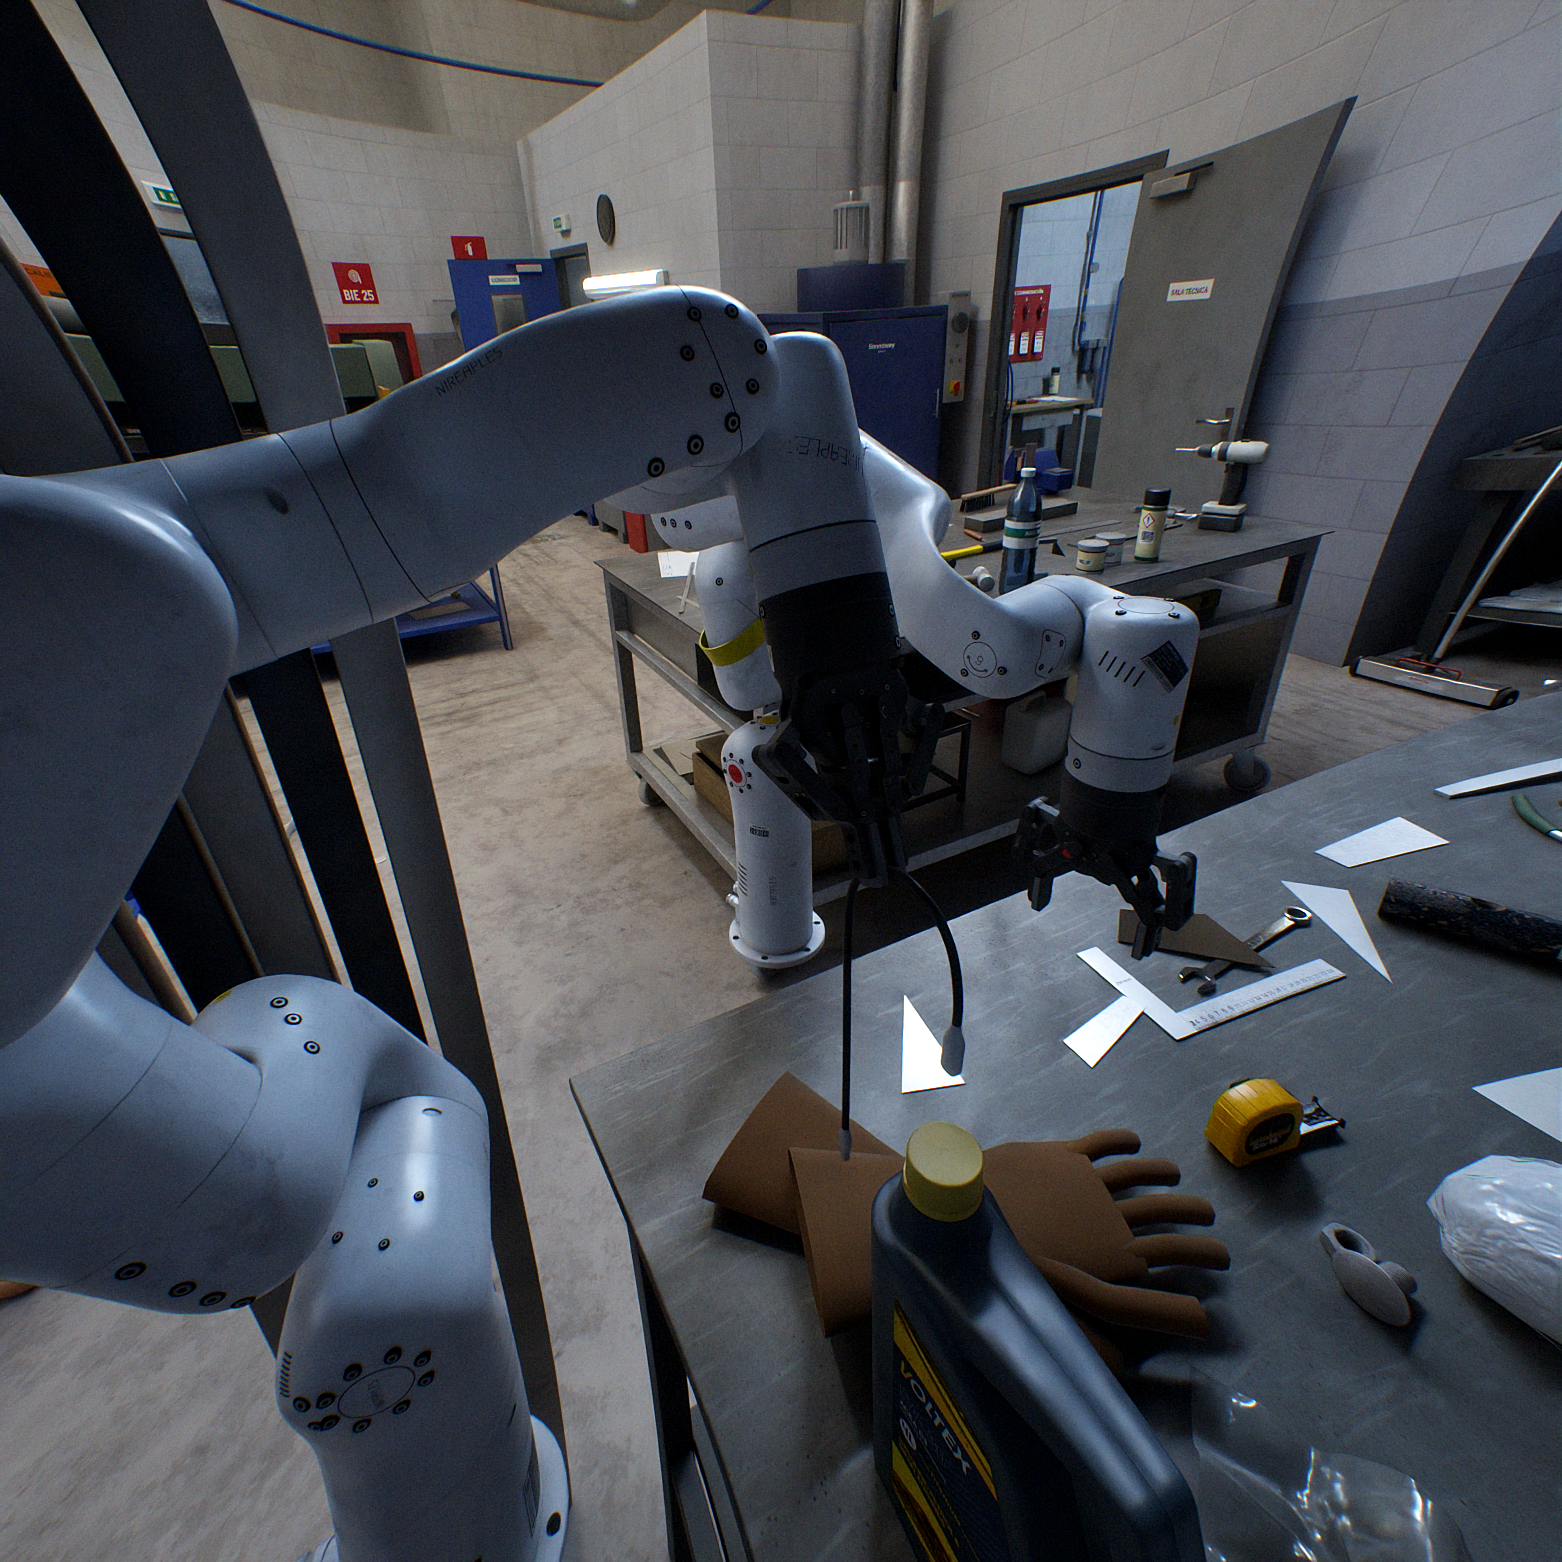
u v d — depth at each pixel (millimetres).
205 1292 402
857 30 5277
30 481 273
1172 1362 687
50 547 265
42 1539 1505
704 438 376
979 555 2656
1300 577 2747
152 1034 386
